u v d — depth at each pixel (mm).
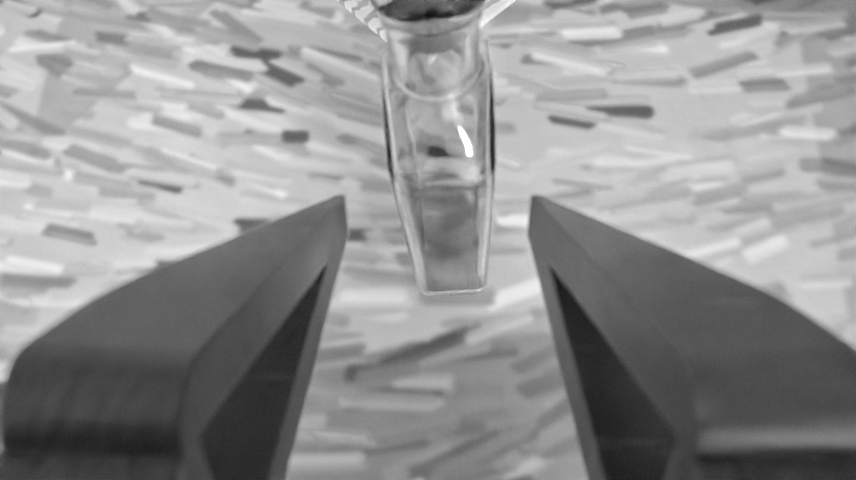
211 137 300
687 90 295
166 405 72
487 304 268
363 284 273
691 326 81
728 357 74
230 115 303
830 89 292
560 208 132
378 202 285
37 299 278
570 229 119
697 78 297
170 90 309
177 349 76
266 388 114
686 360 74
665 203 278
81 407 72
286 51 313
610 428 109
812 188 277
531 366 259
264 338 98
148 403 72
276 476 109
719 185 280
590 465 111
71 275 281
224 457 106
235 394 114
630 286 94
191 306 87
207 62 314
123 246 284
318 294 127
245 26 319
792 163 281
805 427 72
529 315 265
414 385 258
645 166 284
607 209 279
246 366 91
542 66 303
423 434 252
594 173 284
